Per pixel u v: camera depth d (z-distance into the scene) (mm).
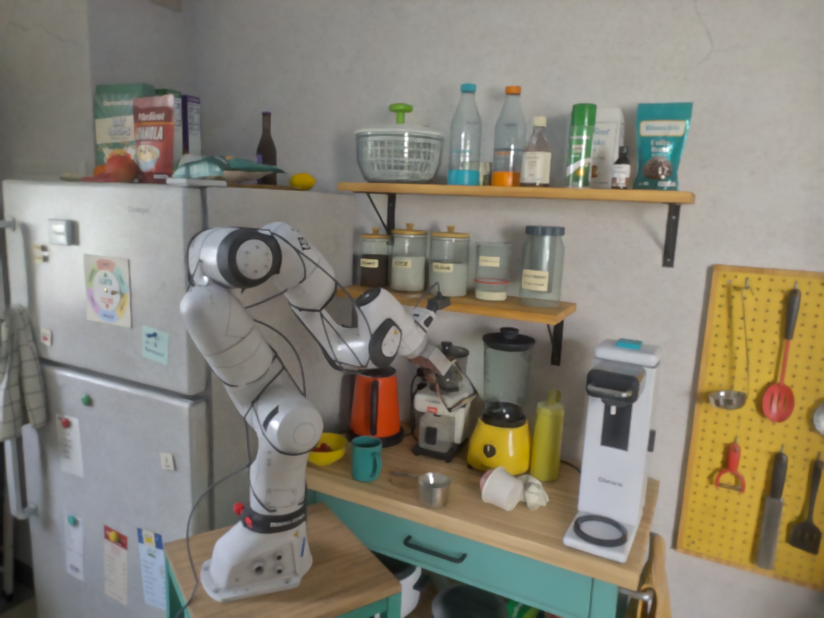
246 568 1154
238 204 1454
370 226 1955
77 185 1476
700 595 1634
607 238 1615
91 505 1639
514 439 1585
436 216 1840
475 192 1519
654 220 1554
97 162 1901
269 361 1117
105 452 1575
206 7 2142
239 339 1064
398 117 1689
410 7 1783
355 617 1149
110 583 1648
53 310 1593
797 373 1435
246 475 1600
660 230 1551
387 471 1610
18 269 1641
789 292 1419
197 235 1115
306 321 1286
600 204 1611
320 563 1256
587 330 1675
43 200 1545
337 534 1367
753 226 1453
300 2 1958
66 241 1496
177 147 1818
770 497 1479
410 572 1659
